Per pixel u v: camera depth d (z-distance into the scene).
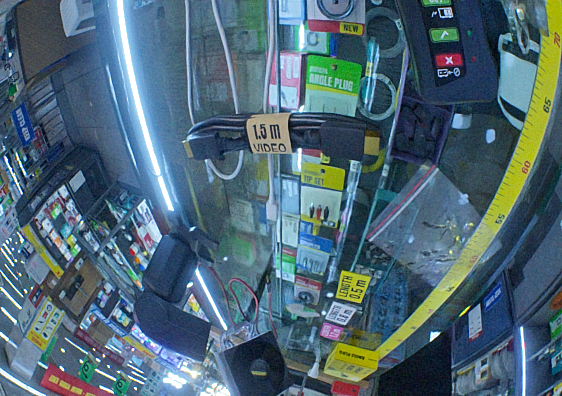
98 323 2.640
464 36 0.066
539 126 0.067
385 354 0.340
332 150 0.132
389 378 0.919
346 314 0.292
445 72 0.083
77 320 1.173
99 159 2.312
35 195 1.693
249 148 0.166
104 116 1.792
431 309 0.221
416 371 0.912
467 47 0.068
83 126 2.090
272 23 0.119
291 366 0.532
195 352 0.215
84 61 1.429
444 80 0.086
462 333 1.086
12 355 1.829
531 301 0.504
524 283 0.604
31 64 0.659
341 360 0.341
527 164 0.087
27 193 1.623
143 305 0.216
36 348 2.672
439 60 0.081
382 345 0.320
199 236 0.297
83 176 2.072
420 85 0.095
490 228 0.132
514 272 0.722
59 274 1.872
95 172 2.245
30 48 0.594
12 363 1.693
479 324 0.920
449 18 0.065
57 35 0.772
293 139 0.146
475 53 0.067
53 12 0.638
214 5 0.121
